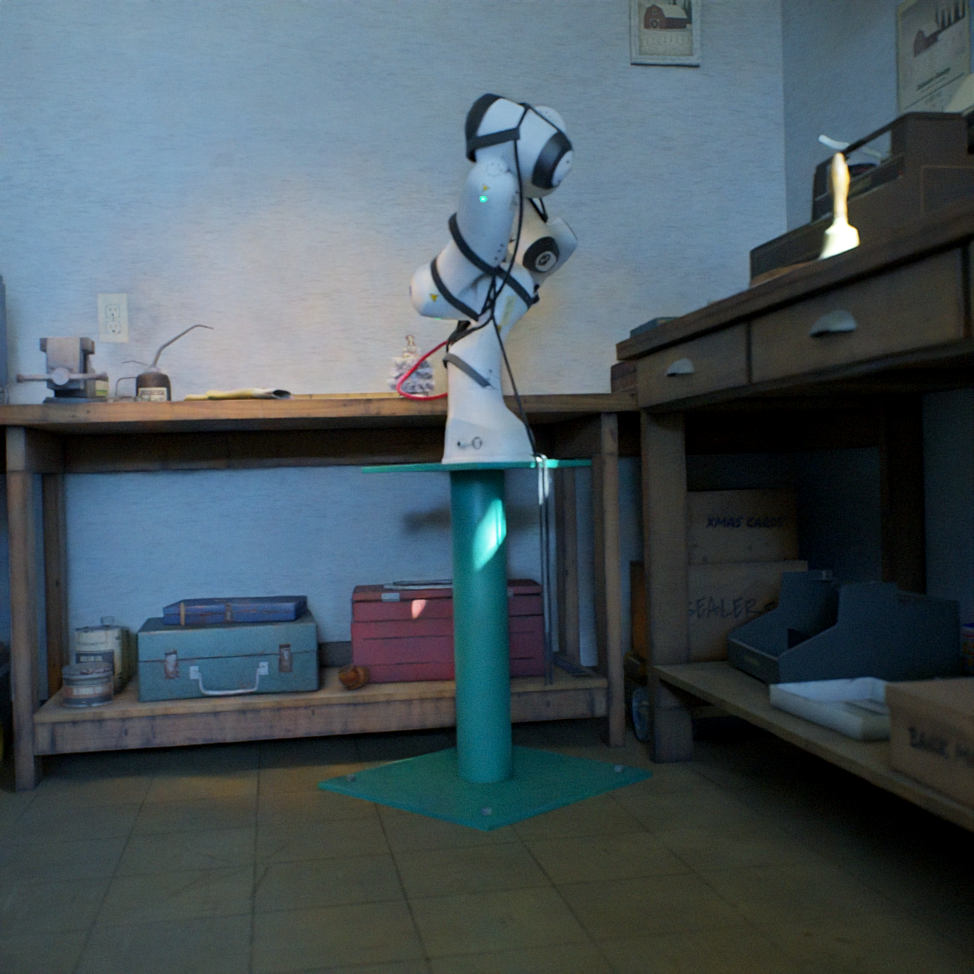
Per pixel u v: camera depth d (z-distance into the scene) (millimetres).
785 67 3340
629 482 3282
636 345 2492
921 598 2245
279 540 3116
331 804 2334
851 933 1604
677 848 1991
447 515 3193
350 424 2908
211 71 3084
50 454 2807
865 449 2952
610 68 3271
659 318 2402
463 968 1529
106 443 2999
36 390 3009
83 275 3029
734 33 3333
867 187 2018
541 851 1998
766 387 1942
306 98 3126
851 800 2246
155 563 3061
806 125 3221
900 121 1914
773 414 3083
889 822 2099
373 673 2773
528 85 3231
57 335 3018
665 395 2385
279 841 2101
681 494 2583
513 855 1982
